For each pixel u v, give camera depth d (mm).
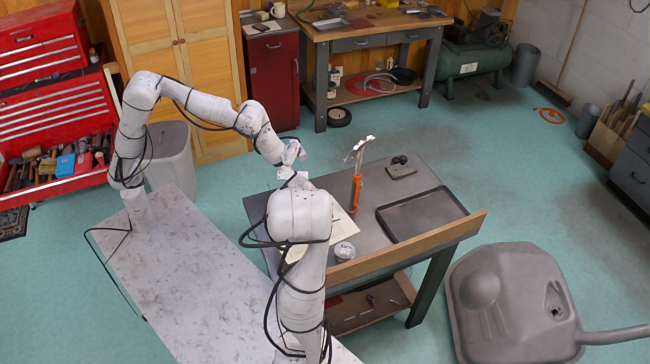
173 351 1146
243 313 1261
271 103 2960
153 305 1261
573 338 1637
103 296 2101
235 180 2844
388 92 3323
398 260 1358
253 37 2535
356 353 1935
